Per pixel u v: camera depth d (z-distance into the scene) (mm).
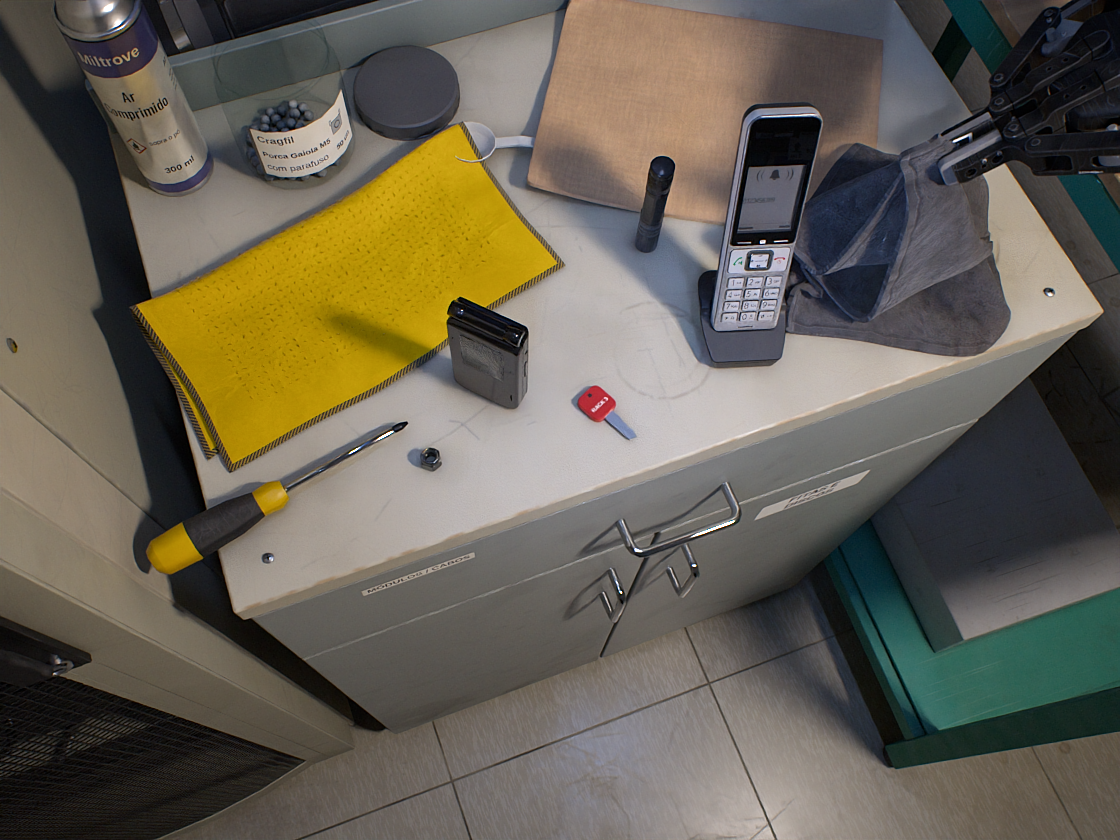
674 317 714
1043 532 1358
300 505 659
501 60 802
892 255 662
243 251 733
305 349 697
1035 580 1332
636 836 1444
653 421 683
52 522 514
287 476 666
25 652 528
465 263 724
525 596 898
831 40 804
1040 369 1733
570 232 740
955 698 1373
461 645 1000
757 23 809
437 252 729
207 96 772
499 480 666
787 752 1489
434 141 740
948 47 1468
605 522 759
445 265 724
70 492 554
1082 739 1498
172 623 670
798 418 686
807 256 673
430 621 853
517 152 768
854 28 816
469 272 721
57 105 855
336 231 722
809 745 1493
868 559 1447
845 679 1530
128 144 702
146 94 654
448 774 1475
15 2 827
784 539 1109
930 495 1377
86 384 653
